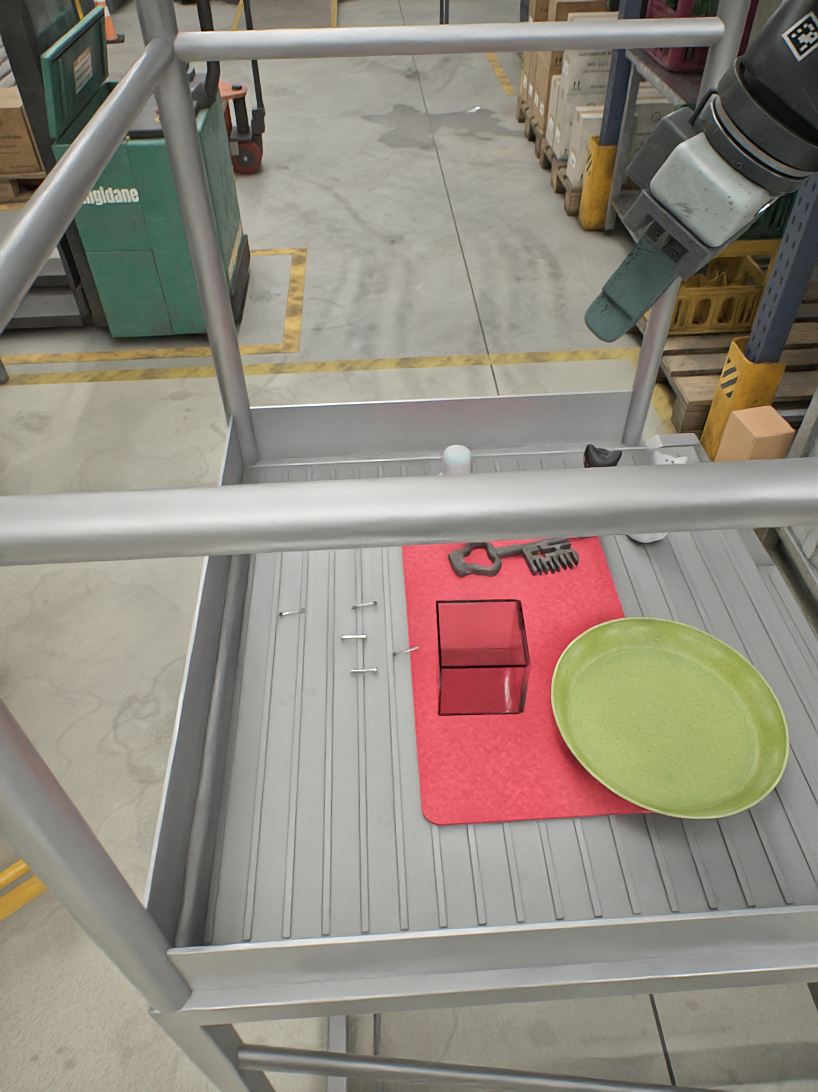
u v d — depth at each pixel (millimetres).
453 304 3357
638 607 809
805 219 1993
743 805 622
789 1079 1341
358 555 867
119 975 1472
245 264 3436
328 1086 1198
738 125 368
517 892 601
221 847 630
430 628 786
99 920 420
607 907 594
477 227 3937
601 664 741
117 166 2648
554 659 756
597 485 231
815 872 609
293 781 671
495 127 5080
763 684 703
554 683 695
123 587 2190
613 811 644
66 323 3172
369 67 6207
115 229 2798
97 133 478
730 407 2375
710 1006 1422
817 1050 1371
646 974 560
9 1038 1400
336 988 556
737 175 380
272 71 6159
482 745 690
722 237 388
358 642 779
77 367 3030
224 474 857
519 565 848
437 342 3129
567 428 990
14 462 2605
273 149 4828
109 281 2934
